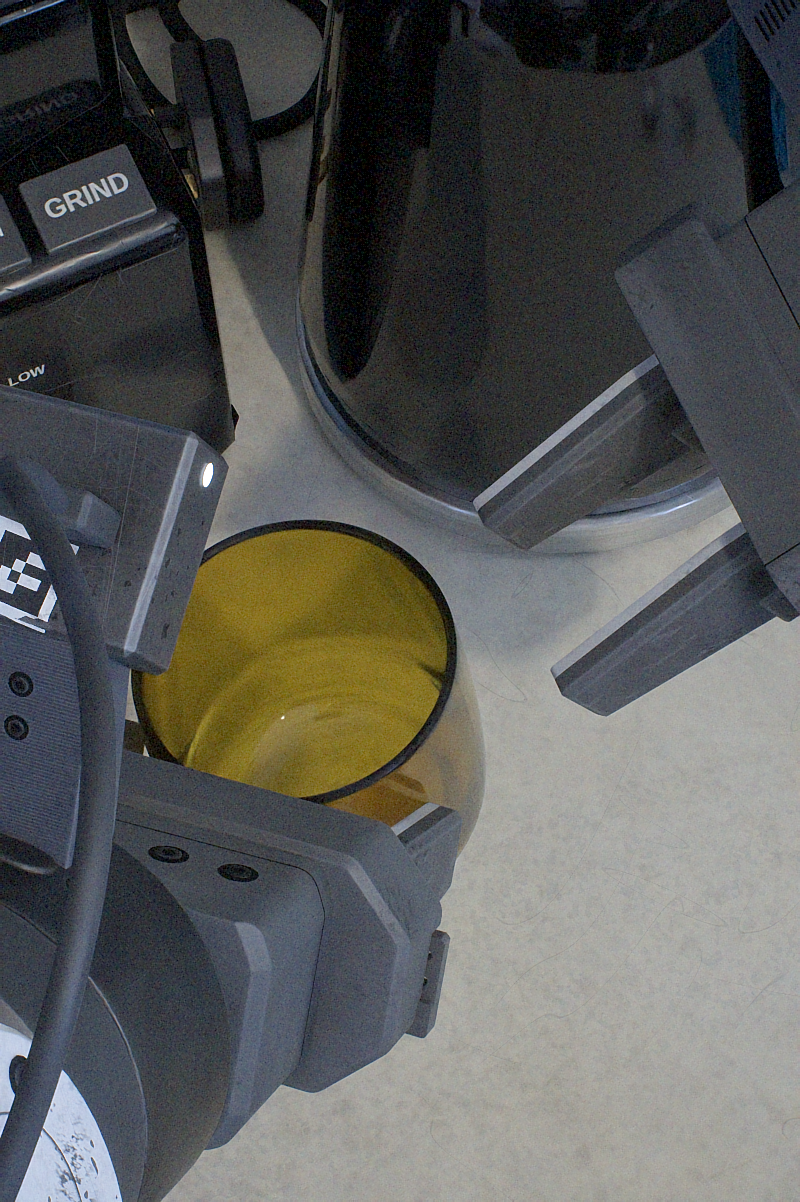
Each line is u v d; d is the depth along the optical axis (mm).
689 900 883
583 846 893
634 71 784
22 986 514
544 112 795
